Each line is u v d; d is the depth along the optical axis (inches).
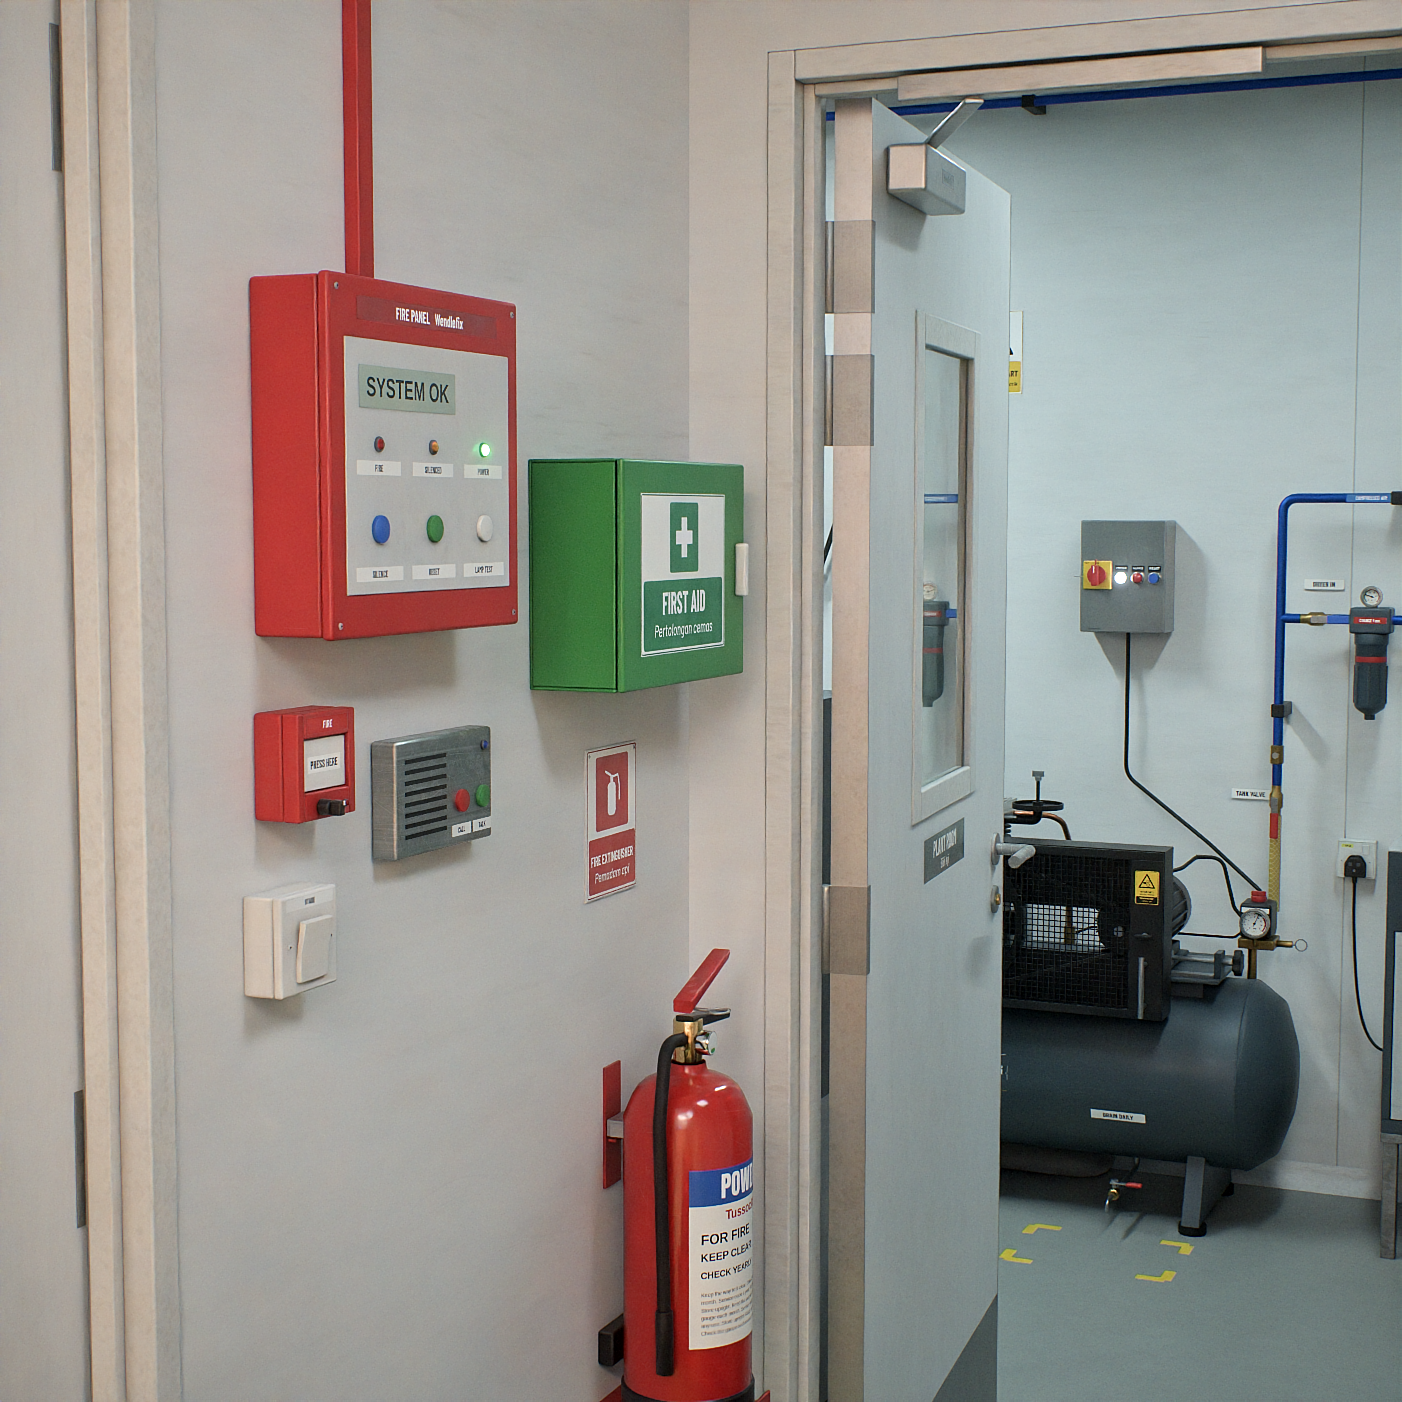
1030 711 213.91
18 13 66.17
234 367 72.91
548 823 94.24
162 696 69.81
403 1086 84.21
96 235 67.93
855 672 108.27
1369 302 198.57
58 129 67.86
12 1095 67.57
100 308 68.21
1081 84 97.26
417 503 77.50
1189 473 206.10
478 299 81.02
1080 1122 195.23
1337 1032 204.61
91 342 67.96
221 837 73.16
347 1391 81.36
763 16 102.93
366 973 81.55
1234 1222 195.83
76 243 67.89
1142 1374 161.19
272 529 73.75
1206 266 204.04
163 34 68.97
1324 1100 205.55
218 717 72.78
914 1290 121.36
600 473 90.17
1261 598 204.35
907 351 113.88
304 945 74.58
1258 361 202.83
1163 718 208.82
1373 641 195.43
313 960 75.23
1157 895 188.19
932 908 122.92
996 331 135.07
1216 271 203.72
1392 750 200.73
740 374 104.75
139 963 69.72
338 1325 80.65
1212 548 205.79
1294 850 204.90
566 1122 96.75
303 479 73.12
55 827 68.93
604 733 98.83
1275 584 203.75
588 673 91.08
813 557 105.22
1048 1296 177.26
